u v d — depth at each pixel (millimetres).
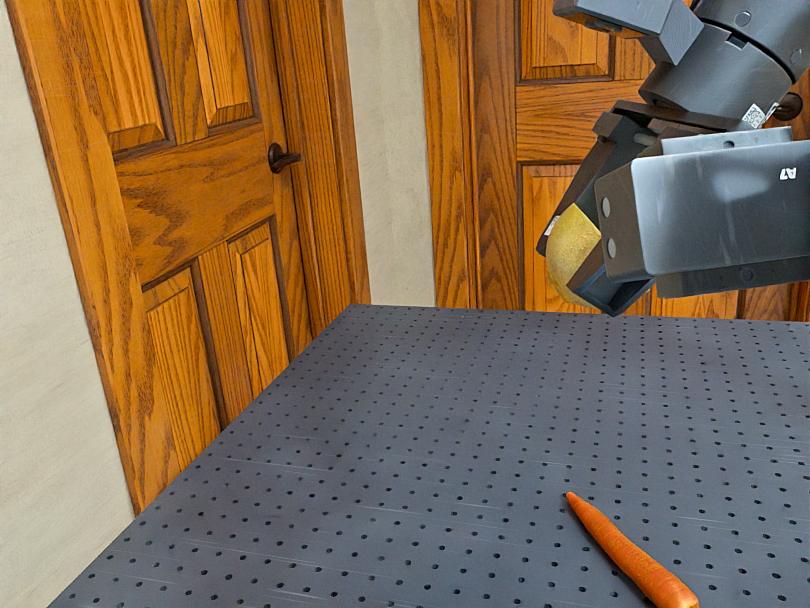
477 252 1972
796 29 310
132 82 1068
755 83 317
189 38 1201
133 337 900
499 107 1851
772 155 163
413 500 723
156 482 956
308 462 802
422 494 731
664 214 158
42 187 776
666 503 691
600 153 396
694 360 968
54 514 810
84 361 845
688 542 639
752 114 323
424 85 1762
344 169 1553
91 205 822
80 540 850
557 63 1774
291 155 1453
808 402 847
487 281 2032
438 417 874
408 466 780
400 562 640
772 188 162
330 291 1664
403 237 1943
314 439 847
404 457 797
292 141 1544
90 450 860
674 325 1081
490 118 1867
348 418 888
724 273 172
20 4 720
